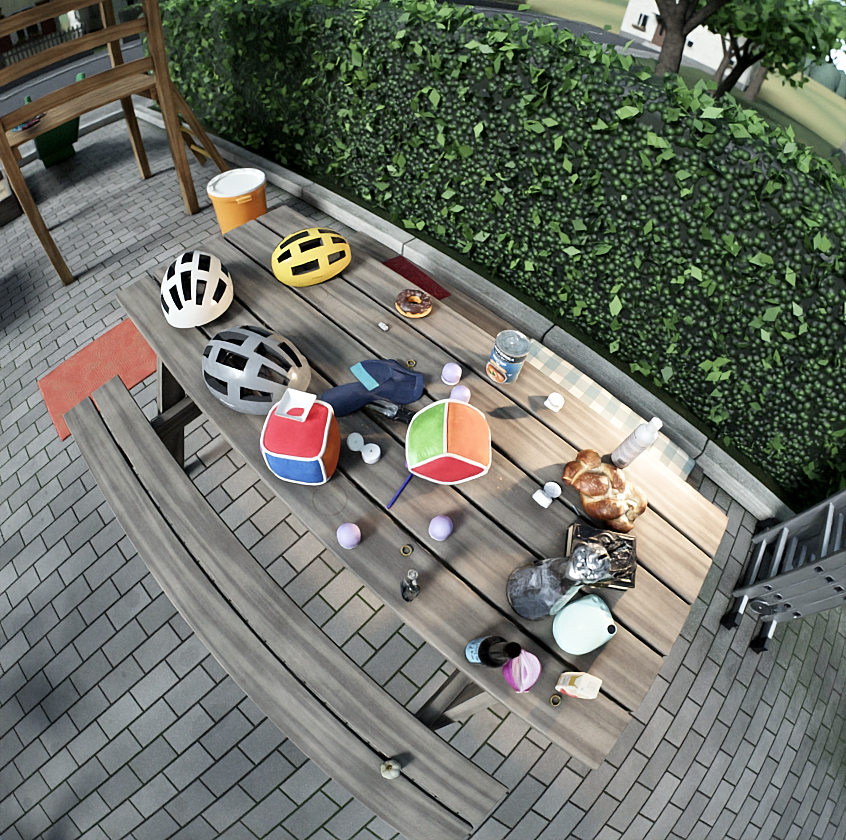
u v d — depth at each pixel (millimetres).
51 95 1323
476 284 2254
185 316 1007
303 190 2686
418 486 904
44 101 1314
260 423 942
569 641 729
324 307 1164
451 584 797
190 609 952
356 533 790
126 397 1266
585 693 608
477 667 712
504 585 805
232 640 928
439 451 781
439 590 788
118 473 1120
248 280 1200
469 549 840
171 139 2082
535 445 992
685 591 822
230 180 2253
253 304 1146
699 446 1833
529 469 956
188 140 2759
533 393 1077
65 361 1810
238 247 1299
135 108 3790
